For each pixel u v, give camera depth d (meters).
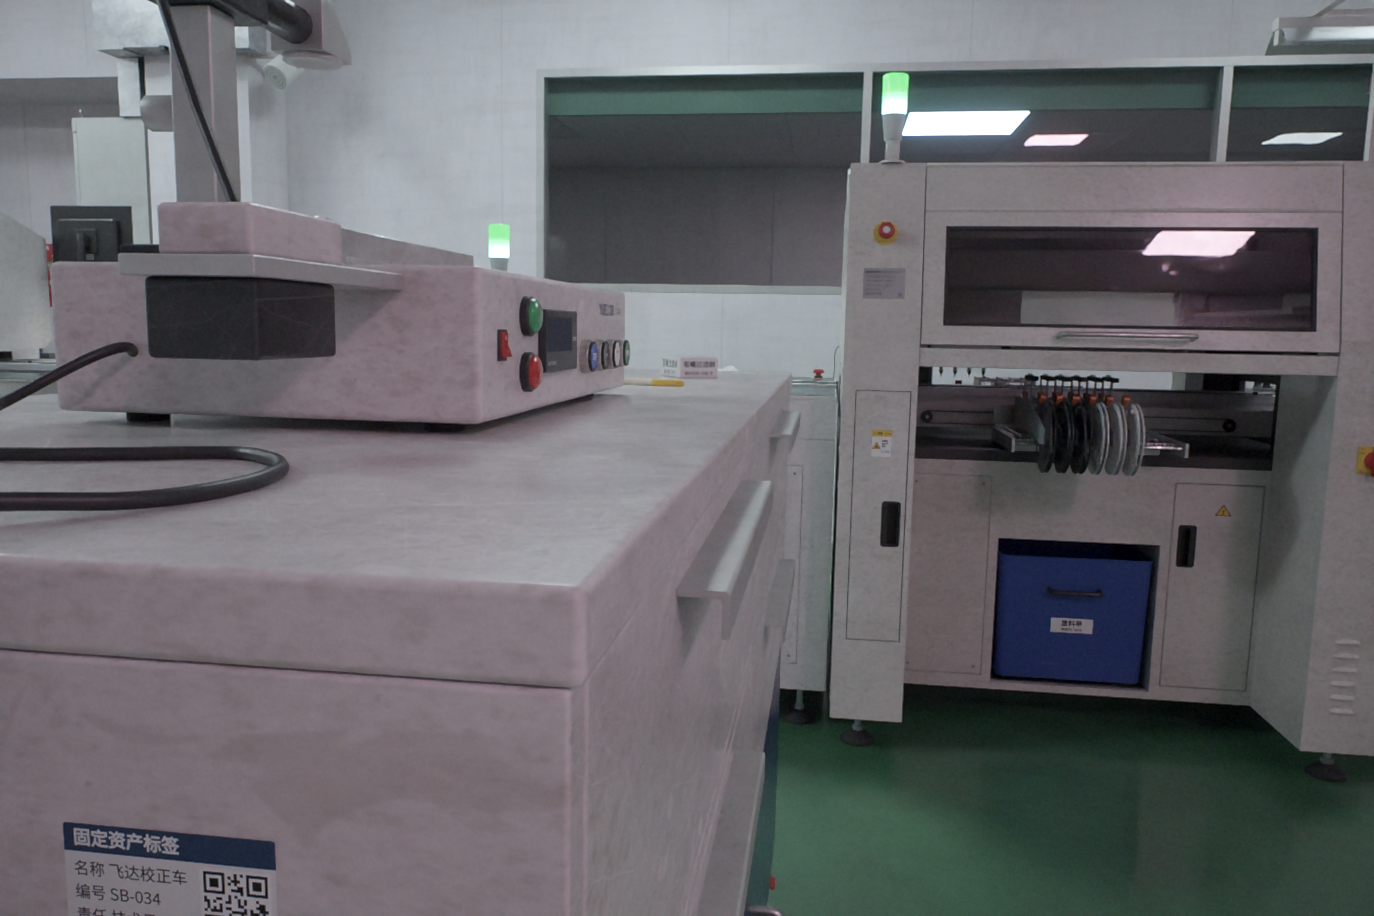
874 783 2.436
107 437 0.612
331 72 5.268
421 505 0.403
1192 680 2.755
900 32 4.848
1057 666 2.817
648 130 5.617
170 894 0.311
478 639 0.286
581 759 0.301
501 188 5.218
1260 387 3.402
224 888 0.308
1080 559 2.759
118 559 0.304
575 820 0.296
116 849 0.312
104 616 0.302
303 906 0.305
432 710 0.291
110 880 0.313
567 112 5.221
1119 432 2.420
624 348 1.041
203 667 0.301
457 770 0.292
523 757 0.289
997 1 4.770
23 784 0.314
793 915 1.880
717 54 4.981
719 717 0.721
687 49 4.999
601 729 0.327
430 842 0.296
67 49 5.459
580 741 0.299
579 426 0.733
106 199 5.183
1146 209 2.391
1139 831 2.224
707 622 0.622
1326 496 2.366
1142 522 2.721
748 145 6.021
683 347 5.188
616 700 0.350
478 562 0.308
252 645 0.297
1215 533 2.698
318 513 0.382
